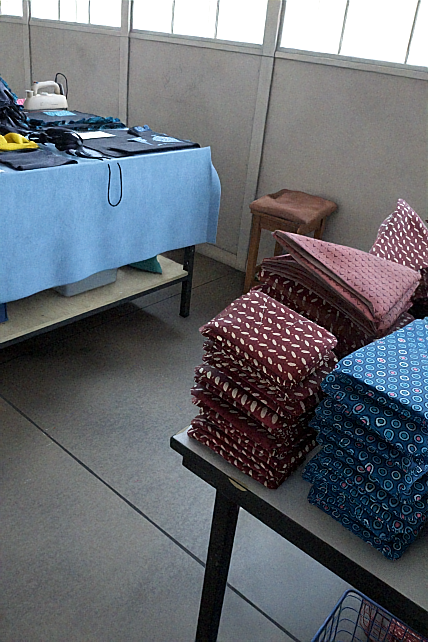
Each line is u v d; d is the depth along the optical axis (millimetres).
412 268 839
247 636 1408
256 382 633
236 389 641
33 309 2280
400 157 2670
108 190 2136
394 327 791
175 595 1492
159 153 2290
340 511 616
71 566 1537
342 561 593
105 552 1590
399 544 581
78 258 2159
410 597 550
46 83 2973
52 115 2867
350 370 561
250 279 3017
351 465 578
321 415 584
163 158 2317
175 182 2436
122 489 1813
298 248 703
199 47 3247
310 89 2869
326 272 689
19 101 3205
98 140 2437
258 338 623
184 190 2500
